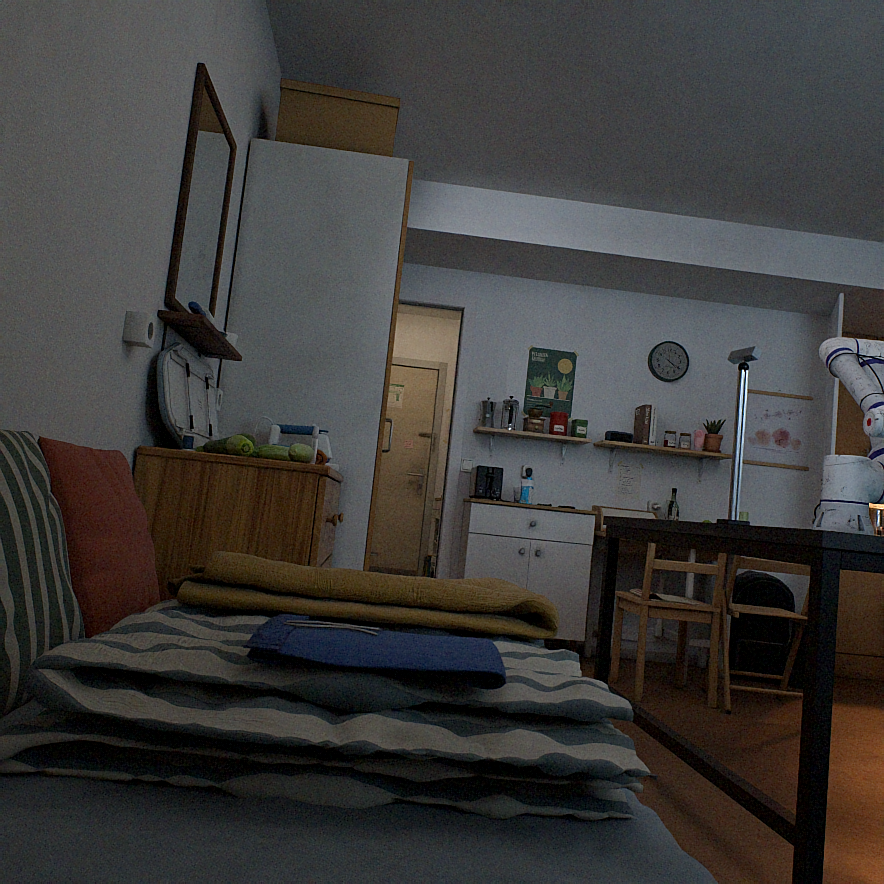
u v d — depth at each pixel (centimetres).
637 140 343.9
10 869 58.3
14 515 99.1
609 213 416.5
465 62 297.8
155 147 174.8
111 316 159.4
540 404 466.9
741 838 201.1
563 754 75.8
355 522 262.2
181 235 195.8
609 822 79.8
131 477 158.8
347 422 264.7
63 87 126.8
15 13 109.6
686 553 404.6
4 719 91.5
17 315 119.9
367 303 268.7
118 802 72.7
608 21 264.8
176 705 80.5
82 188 138.4
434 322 700.2
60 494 127.7
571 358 470.9
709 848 192.5
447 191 410.1
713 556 433.2
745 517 419.6
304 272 267.8
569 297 474.1
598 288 476.1
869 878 184.6
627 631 453.0
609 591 275.3
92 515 131.4
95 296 149.8
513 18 268.5
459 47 288.6
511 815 78.4
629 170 373.5
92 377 152.8
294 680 84.3
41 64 118.6
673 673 427.0
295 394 264.1
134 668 82.8
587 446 467.3
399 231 271.8
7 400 119.7
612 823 79.6
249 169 269.2
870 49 265.2
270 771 78.0
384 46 292.9
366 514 262.7
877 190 367.4
